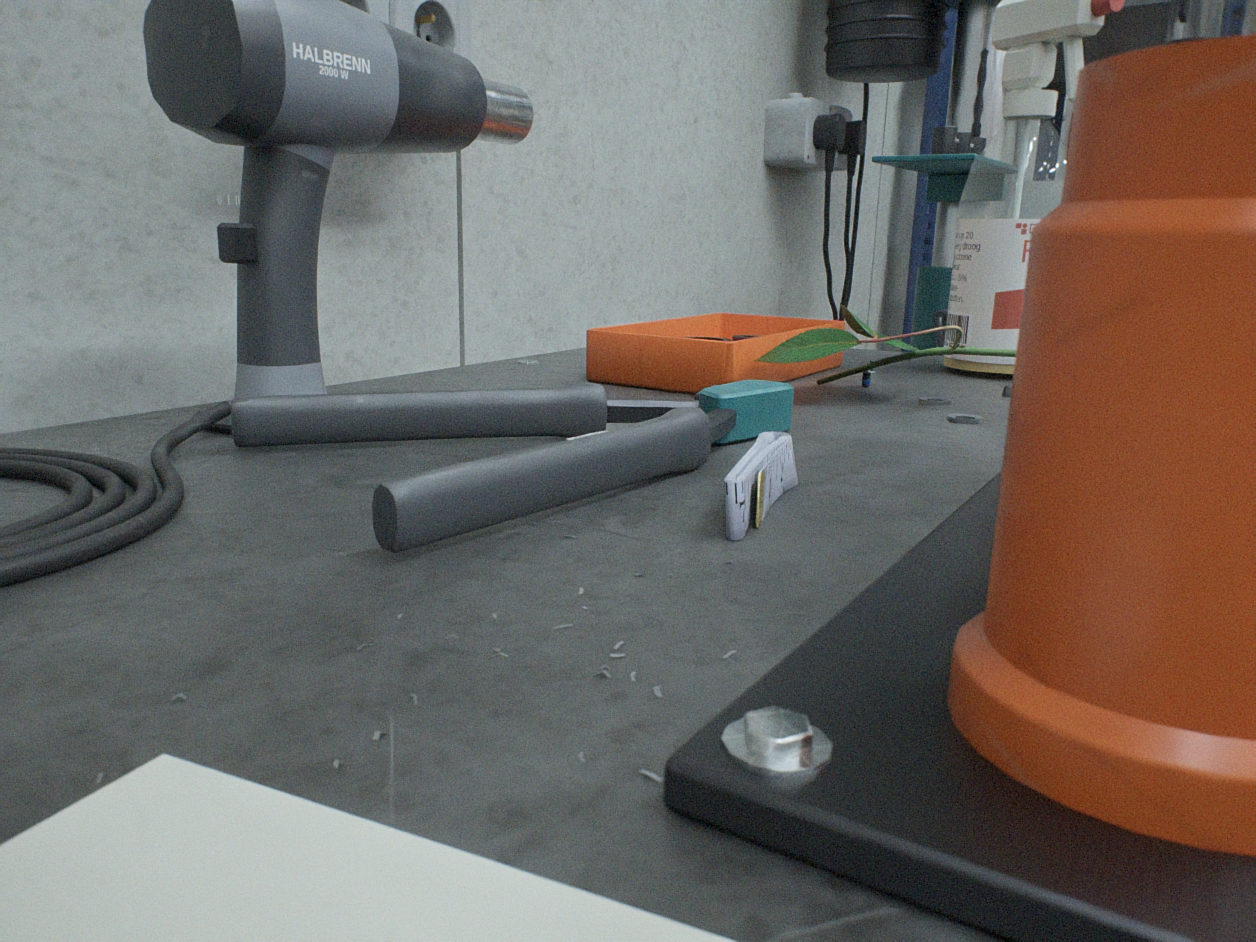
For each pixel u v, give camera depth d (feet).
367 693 0.688
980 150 3.432
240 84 1.334
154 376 1.855
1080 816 0.504
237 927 0.449
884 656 0.689
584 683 0.710
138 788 0.557
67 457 1.282
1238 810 0.473
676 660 0.752
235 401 1.374
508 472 1.044
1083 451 0.498
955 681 0.599
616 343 2.069
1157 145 0.465
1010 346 2.266
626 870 0.504
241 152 1.941
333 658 0.743
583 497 1.164
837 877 0.502
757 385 1.597
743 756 0.545
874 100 4.863
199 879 0.481
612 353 2.079
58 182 1.660
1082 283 0.492
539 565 0.958
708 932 0.461
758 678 0.724
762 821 0.519
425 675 0.718
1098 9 2.070
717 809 0.534
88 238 1.715
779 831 0.515
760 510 1.099
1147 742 0.488
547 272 2.831
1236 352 0.445
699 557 0.992
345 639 0.777
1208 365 0.451
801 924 0.468
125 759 0.599
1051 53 2.203
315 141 1.496
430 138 1.723
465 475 1.000
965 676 0.579
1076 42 2.137
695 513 1.148
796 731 0.549
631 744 0.627
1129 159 0.477
